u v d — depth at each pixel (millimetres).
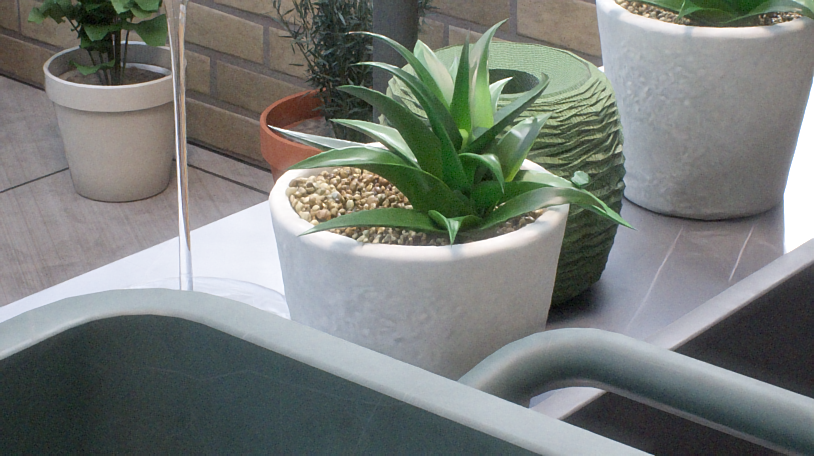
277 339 351
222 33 3070
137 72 3030
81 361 360
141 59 3056
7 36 3432
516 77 672
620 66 717
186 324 360
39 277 2747
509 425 324
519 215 540
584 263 658
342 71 2606
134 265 693
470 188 548
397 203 571
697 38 692
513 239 536
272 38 3001
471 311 539
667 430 525
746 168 719
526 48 680
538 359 353
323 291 544
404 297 534
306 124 2753
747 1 708
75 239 2859
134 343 363
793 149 733
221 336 356
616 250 705
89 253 2817
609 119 650
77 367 359
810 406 331
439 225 545
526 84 670
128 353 363
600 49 2602
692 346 530
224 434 361
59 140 3197
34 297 670
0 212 2943
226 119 3119
